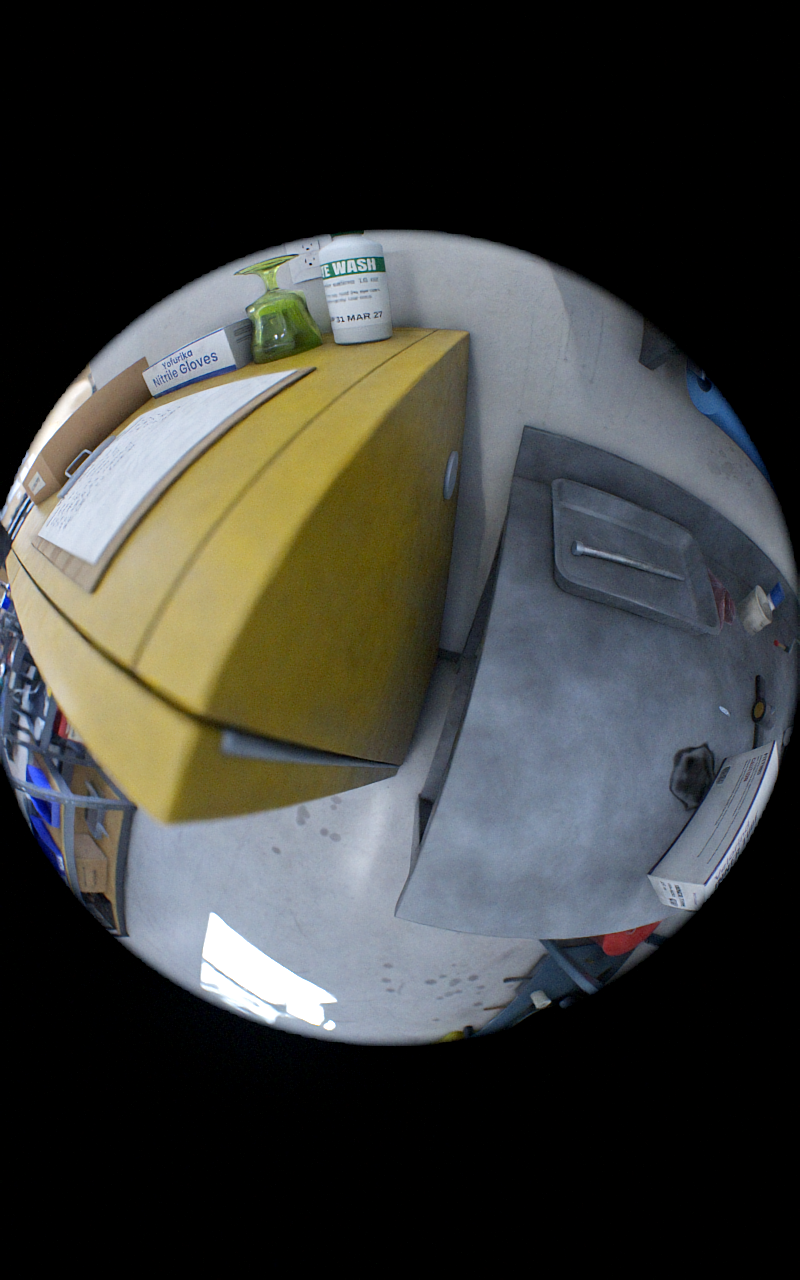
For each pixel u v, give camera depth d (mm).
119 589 94
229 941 750
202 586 88
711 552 325
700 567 288
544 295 150
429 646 725
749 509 208
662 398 193
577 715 266
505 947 715
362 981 680
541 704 275
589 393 254
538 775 247
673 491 292
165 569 94
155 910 771
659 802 212
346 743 228
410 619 358
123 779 66
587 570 331
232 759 92
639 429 257
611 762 241
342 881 907
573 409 287
